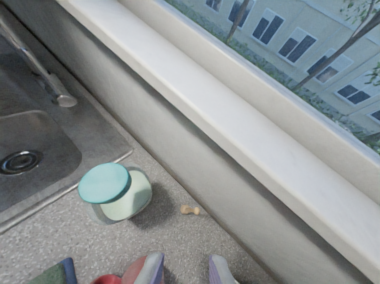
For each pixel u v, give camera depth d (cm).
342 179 11.6
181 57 13.9
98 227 20.0
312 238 11.8
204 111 9.2
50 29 26.6
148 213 23.7
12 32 18.2
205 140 13.7
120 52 11.1
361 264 7.6
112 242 19.6
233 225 24.4
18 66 31.0
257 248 23.2
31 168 32.4
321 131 11.2
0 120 35.9
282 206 11.9
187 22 14.7
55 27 23.8
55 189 20.5
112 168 10.1
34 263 15.8
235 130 9.3
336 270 12.3
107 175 9.7
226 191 17.7
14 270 15.0
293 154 10.7
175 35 14.9
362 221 8.8
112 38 10.7
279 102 12.0
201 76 12.9
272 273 27.3
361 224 8.5
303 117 11.5
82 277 16.6
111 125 31.4
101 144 27.7
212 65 14.2
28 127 37.6
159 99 14.9
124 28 12.4
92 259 17.8
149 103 17.1
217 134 9.1
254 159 8.3
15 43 19.0
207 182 20.2
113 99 26.9
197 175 21.2
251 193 13.9
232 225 24.8
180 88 9.8
